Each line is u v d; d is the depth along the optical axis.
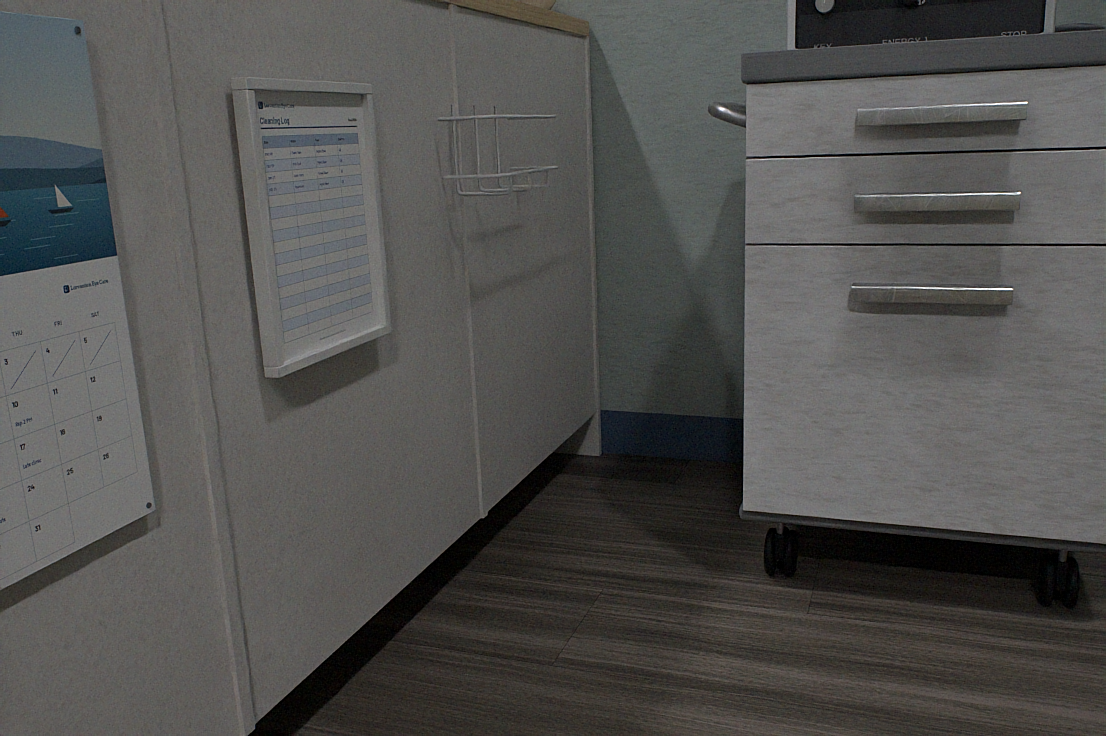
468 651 1.378
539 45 1.737
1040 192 1.238
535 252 1.767
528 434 1.778
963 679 1.257
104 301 0.814
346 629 1.220
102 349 0.815
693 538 1.723
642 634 1.404
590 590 1.545
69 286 0.779
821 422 1.408
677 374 2.096
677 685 1.272
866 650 1.336
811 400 1.406
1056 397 1.291
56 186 0.763
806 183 1.335
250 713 1.035
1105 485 1.297
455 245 1.458
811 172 1.329
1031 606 1.435
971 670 1.277
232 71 0.968
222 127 0.958
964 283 1.296
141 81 0.855
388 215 1.269
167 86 0.877
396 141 1.279
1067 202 1.231
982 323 1.301
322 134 1.088
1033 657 1.301
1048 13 1.234
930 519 1.388
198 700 0.965
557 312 1.892
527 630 1.429
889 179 1.297
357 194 1.162
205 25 0.928
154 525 0.897
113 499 0.834
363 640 1.421
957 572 1.552
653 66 1.955
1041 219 1.246
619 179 2.036
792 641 1.368
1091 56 1.180
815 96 1.304
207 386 0.947
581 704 1.239
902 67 1.255
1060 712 1.179
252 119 0.959
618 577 1.586
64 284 0.775
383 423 1.282
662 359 2.100
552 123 1.817
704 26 1.902
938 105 1.229
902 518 1.402
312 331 1.088
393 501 1.318
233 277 0.985
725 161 1.952
